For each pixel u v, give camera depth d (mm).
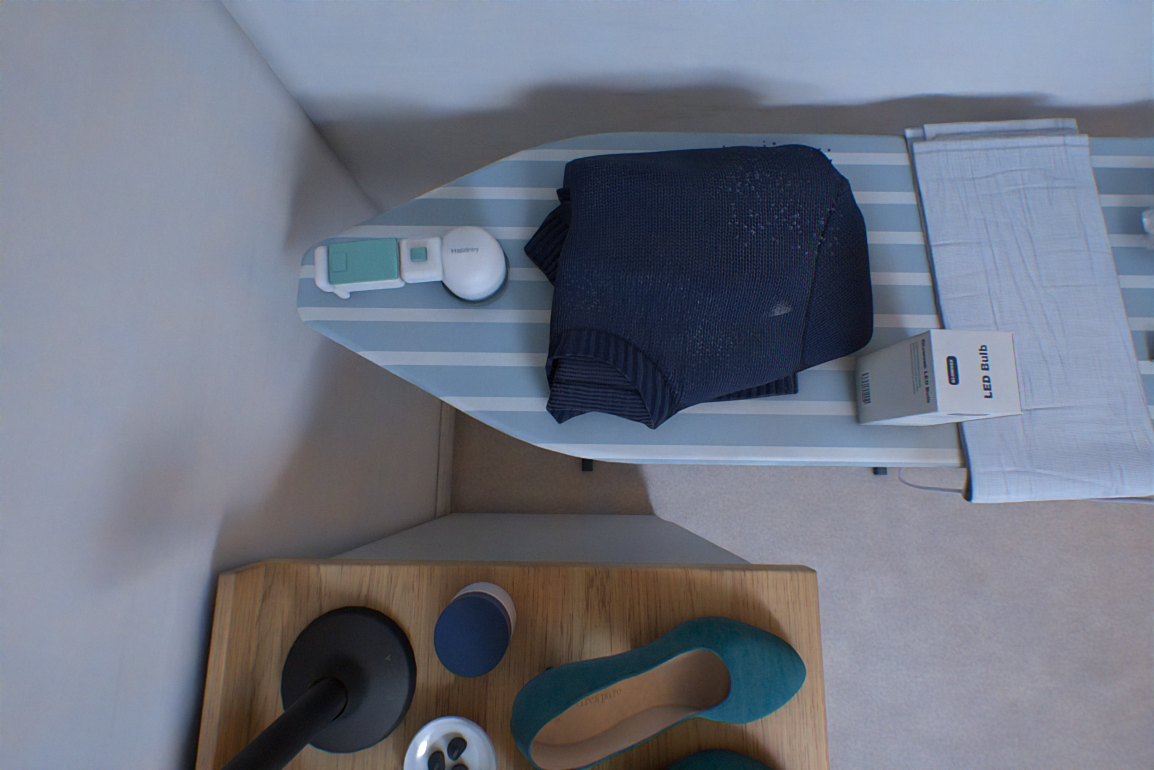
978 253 528
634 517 1277
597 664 423
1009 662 1289
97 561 362
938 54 532
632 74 564
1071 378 507
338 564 509
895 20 493
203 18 458
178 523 436
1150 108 606
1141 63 540
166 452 422
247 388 527
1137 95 585
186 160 440
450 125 652
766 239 465
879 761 1252
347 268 474
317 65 557
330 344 706
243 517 523
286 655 494
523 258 536
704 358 476
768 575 507
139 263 394
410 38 520
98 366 361
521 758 479
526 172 553
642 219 471
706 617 490
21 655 312
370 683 468
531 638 497
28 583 316
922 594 1317
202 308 461
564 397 473
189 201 444
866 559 1331
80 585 350
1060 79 563
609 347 476
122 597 383
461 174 761
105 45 363
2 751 303
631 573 507
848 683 1281
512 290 530
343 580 506
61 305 334
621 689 446
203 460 465
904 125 641
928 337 410
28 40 312
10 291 304
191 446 450
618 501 1356
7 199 302
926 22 494
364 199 814
